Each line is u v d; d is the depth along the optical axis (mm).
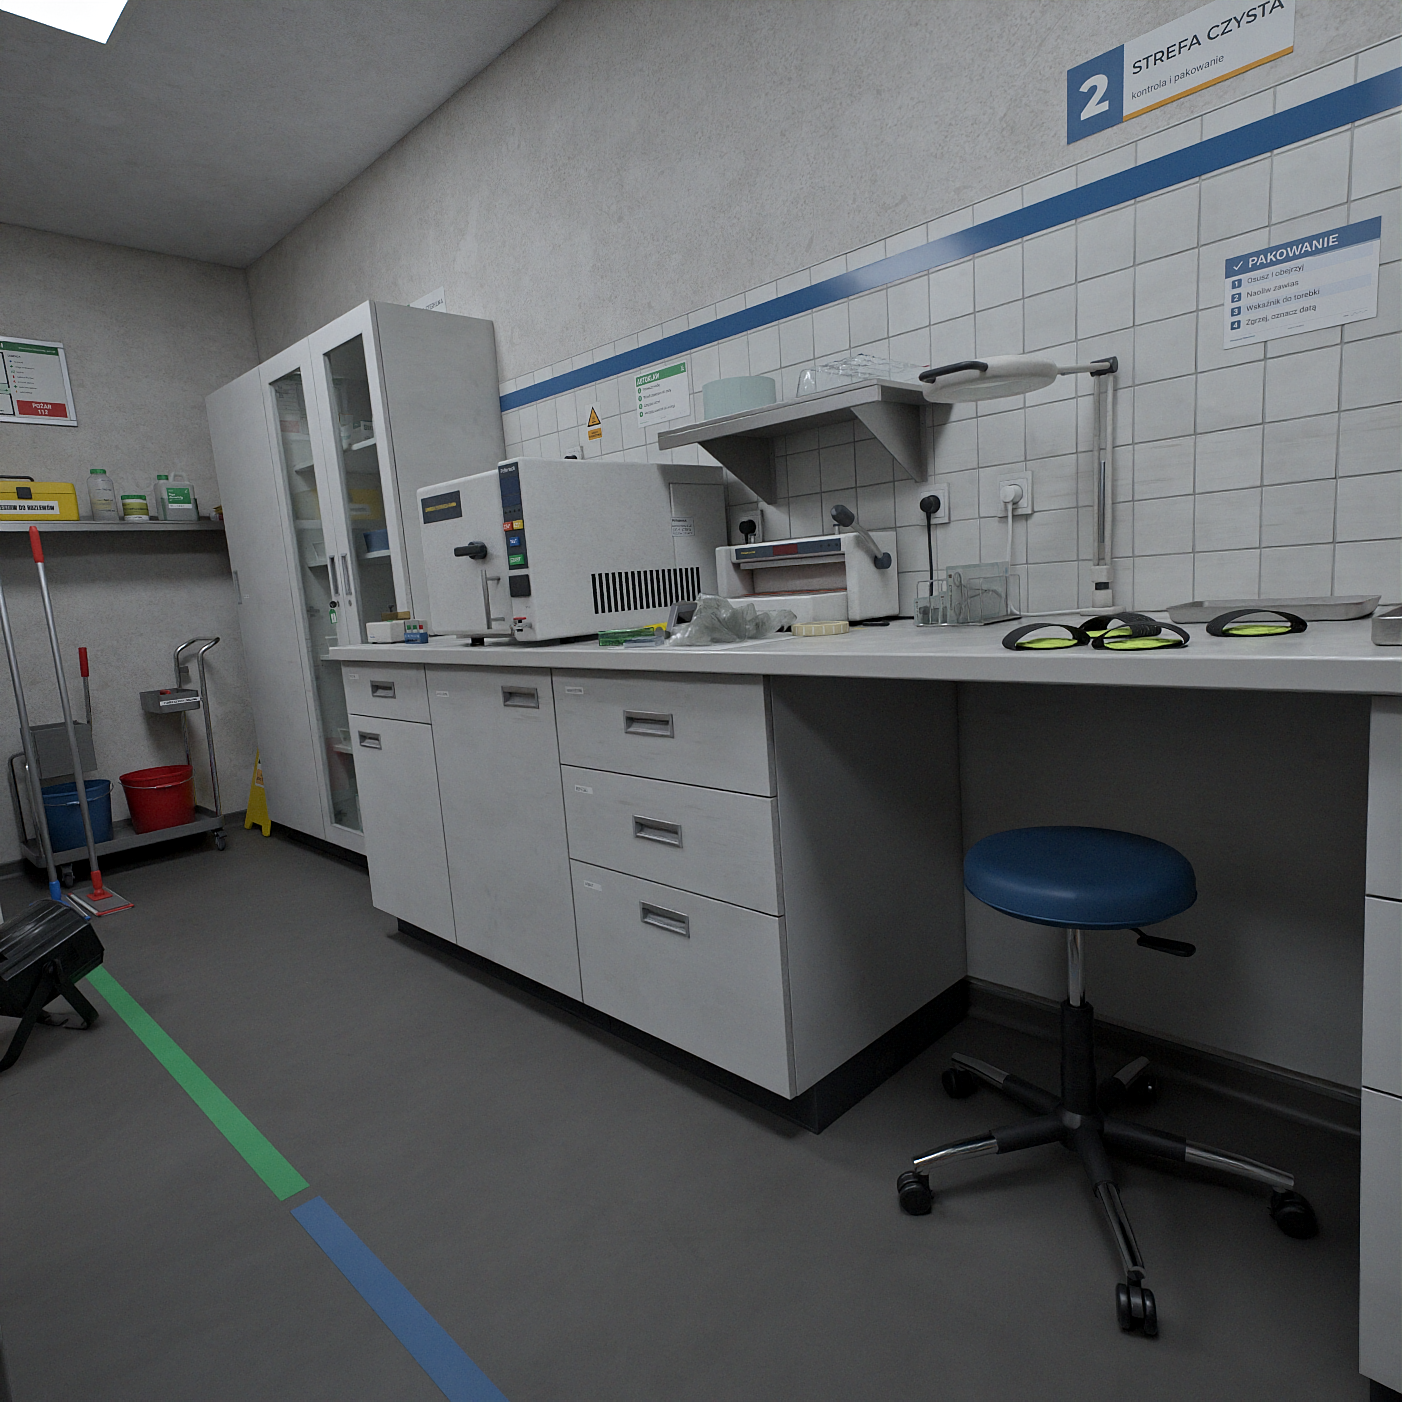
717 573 2106
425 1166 1646
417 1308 1324
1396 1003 934
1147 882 1267
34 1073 2110
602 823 1855
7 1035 2316
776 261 2120
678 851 1697
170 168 3273
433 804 2371
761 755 1507
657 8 2259
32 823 3794
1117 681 1048
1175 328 1550
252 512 3561
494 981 2393
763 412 1840
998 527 1824
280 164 3289
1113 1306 1242
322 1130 1784
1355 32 1344
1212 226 1492
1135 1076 1608
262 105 2904
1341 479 1422
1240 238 1468
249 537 3625
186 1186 1649
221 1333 1313
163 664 4097
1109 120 1582
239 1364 1258
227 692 4289
